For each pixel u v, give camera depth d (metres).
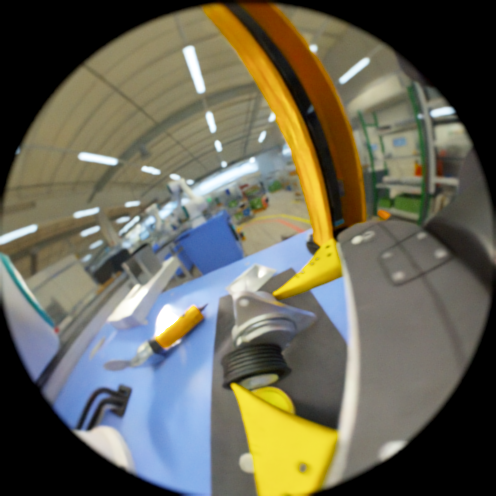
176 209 2.114
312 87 0.127
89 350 0.245
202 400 0.104
